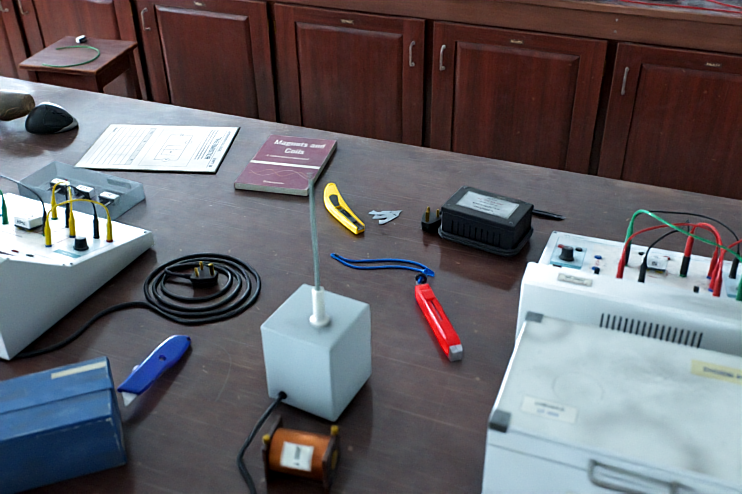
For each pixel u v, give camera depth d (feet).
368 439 3.322
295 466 3.057
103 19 10.917
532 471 2.792
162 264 4.374
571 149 9.338
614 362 2.981
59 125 5.802
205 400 3.523
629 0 8.418
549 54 8.858
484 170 5.287
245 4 9.963
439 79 9.503
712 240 4.555
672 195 4.987
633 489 2.556
